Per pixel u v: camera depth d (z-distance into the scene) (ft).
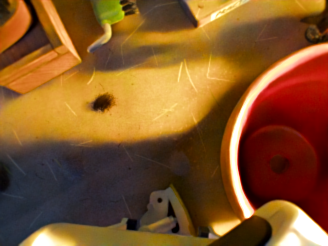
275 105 0.669
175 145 0.873
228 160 0.437
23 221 0.871
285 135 0.814
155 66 0.927
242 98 0.455
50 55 0.826
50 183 0.886
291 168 0.789
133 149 0.882
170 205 0.840
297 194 0.779
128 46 0.950
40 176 0.893
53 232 0.571
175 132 0.880
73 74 0.949
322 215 0.657
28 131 0.925
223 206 0.826
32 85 0.921
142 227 0.784
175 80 0.912
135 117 0.901
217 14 0.908
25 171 0.900
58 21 0.924
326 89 0.586
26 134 0.924
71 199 0.870
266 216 0.283
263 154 0.804
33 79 0.891
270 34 0.913
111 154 0.886
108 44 0.958
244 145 0.819
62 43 0.808
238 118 0.447
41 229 0.568
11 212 0.880
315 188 0.766
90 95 0.929
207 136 0.869
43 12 0.831
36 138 0.918
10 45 0.858
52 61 0.856
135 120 0.899
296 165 0.791
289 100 0.654
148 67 0.929
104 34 0.918
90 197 0.866
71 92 0.937
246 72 0.896
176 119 0.888
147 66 0.930
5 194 0.892
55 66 0.888
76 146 0.901
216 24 0.936
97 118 0.912
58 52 0.828
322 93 0.604
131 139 0.889
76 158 0.883
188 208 0.834
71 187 0.877
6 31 0.810
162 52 0.934
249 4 0.939
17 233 0.866
